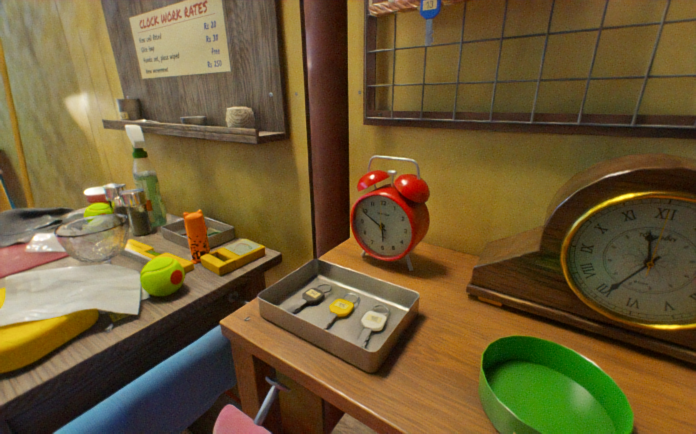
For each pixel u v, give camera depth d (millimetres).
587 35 360
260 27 604
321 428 933
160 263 525
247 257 645
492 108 416
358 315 368
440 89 466
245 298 689
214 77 721
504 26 384
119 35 897
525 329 345
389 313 371
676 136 333
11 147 2068
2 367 381
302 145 650
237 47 654
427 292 412
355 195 611
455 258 498
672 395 267
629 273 299
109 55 988
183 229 815
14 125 1499
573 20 363
